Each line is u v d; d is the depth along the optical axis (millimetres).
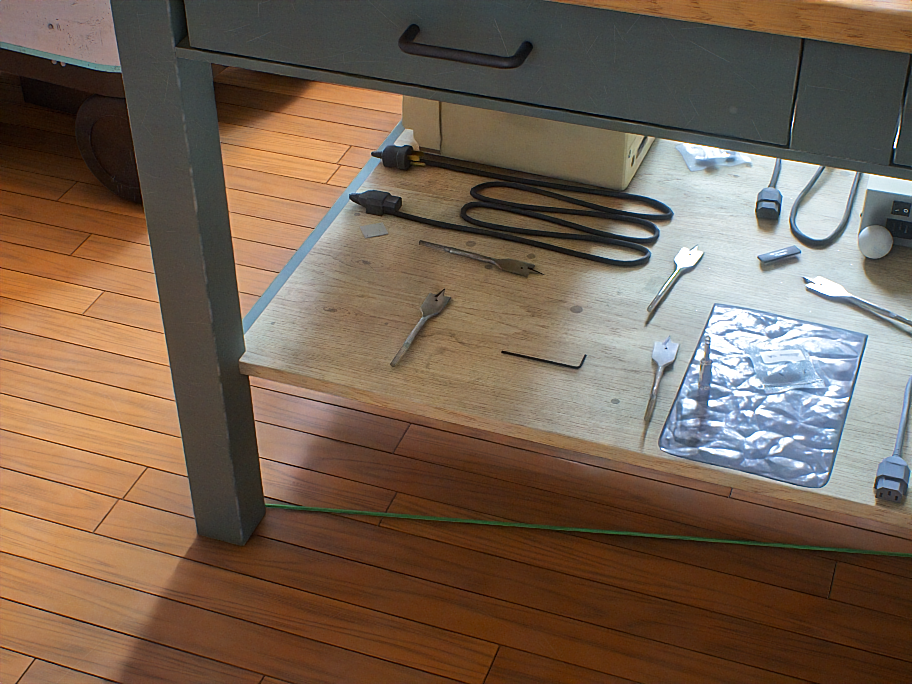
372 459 1798
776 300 1640
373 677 1535
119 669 1546
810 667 1539
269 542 1689
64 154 2375
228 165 2344
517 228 1747
